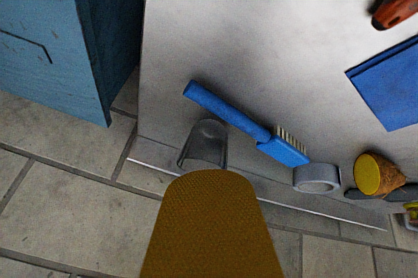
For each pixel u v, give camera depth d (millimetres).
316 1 144
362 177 333
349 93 220
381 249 652
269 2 154
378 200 550
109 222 389
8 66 242
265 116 299
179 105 320
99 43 231
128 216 410
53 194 369
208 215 155
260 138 297
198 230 140
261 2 156
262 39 187
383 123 242
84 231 363
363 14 143
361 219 623
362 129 273
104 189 415
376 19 130
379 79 185
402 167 345
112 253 365
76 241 350
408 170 351
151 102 328
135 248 386
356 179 352
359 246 620
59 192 376
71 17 157
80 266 334
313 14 154
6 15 164
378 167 291
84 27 171
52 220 349
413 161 318
